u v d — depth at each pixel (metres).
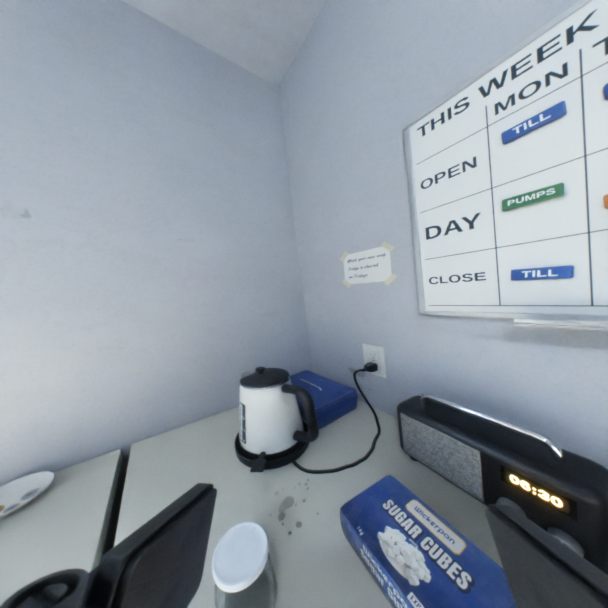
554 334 0.331
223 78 0.711
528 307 0.342
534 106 0.310
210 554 0.299
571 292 0.305
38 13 0.481
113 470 0.466
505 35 0.332
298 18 0.627
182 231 0.633
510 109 0.330
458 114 0.382
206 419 0.641
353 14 0.533
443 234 0.425
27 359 0.461
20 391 0.454
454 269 0.418
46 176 0.482
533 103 0.310
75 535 0.337
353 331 0.674
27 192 0.466
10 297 0.450
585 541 0.242
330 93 0.624
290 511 0.351
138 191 0.576
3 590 0.276
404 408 0.430
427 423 0.388
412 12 0.429
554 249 0.312
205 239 0.668
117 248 0.549
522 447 0.304
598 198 0.277
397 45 0.460
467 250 0.397
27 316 0.462
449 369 0.461
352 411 0.630
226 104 0.714
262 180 0.782
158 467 0.466
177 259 0.624
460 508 0.338
